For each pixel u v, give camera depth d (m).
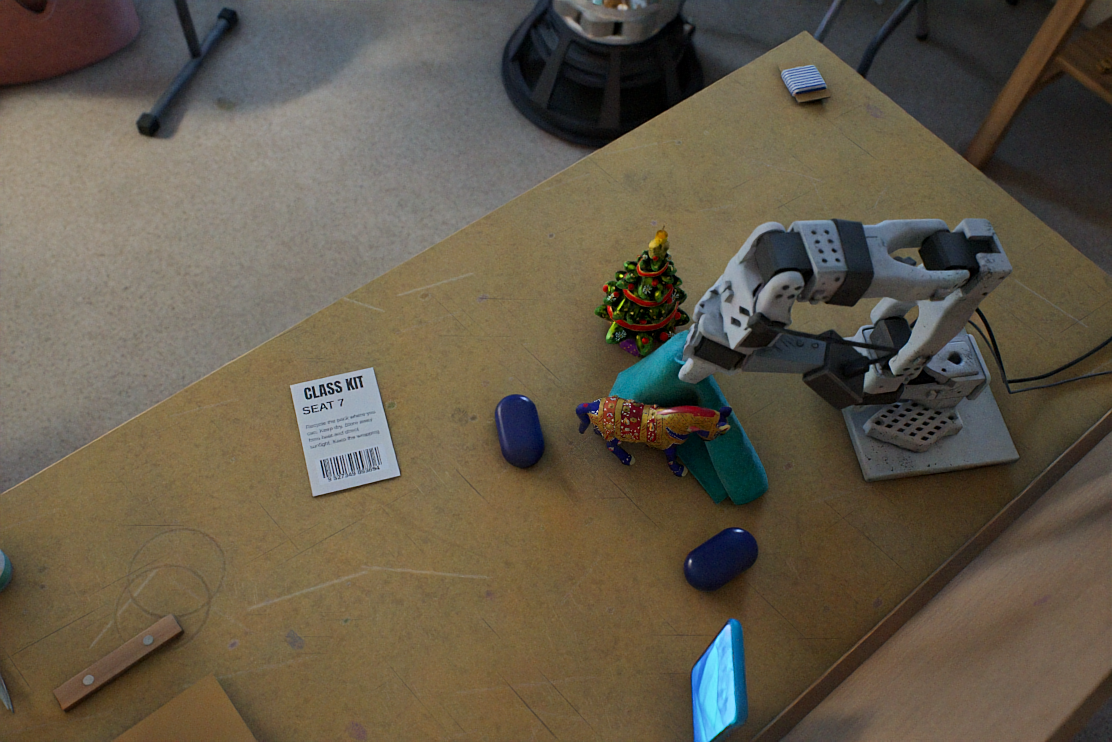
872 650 0.845
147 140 2.089
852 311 1.027
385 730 0.794
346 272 1.965
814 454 0.943
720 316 0.758
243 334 1.880
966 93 2.339
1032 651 0.612
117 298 1.897
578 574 0.869
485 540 0.878
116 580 0.837
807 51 1.210
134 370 1.826
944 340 0.797
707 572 0.851
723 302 0.749
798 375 0.985
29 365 1.815
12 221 1.965
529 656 0.831
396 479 0.899
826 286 0.703
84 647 0.808
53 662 0.801
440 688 0.813
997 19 2.475
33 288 1.894
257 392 0.932
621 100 2.174
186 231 1.984
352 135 2.137
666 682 0.829
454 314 0.990
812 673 0.842
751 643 0.851
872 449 0.934
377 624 0.835
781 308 0.709
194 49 2.151
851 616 0.869
